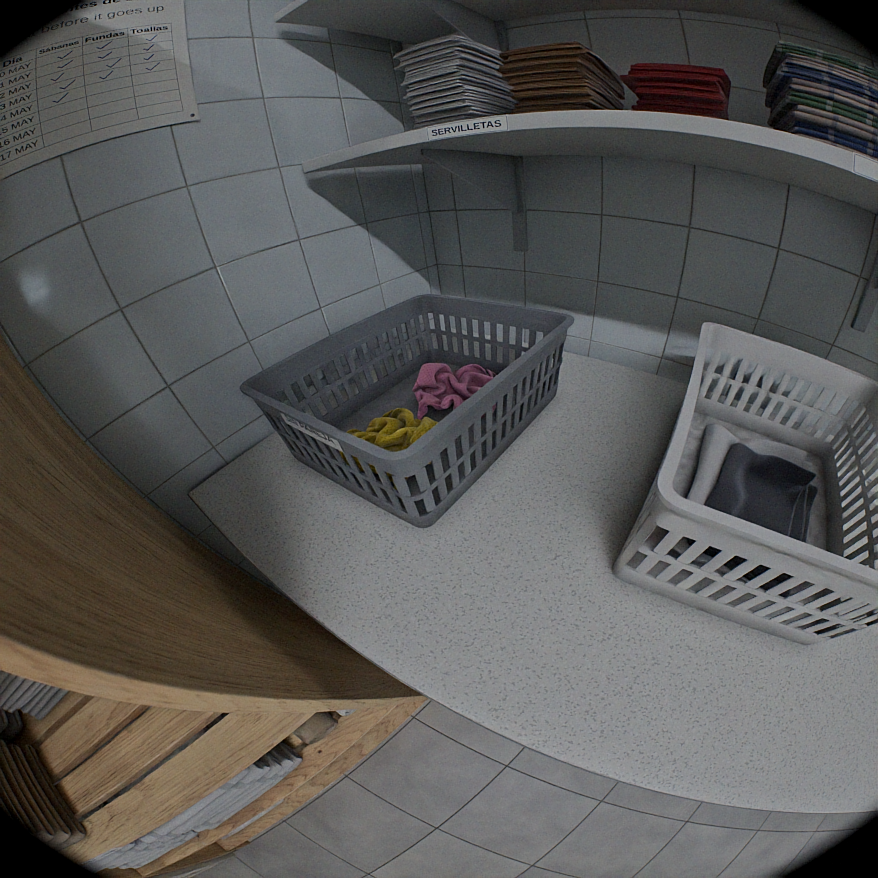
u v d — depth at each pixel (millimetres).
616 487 449
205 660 160
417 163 534
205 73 200
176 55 143
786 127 130
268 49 221
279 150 376
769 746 139
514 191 530
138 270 333
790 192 271
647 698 233
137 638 121
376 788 600
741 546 204
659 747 185
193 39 135
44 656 54
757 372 427
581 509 429
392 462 307
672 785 144
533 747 214
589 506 431
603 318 656
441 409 590
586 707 239
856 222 224
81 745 143
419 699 633
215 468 567
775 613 260
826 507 344
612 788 518
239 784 252
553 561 378
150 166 258
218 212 375
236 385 542
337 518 457
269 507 480
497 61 239
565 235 570
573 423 559
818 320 378
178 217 335
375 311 715
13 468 125
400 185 588
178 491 518
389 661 302
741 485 394
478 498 463
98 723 180
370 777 634
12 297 208
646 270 531
